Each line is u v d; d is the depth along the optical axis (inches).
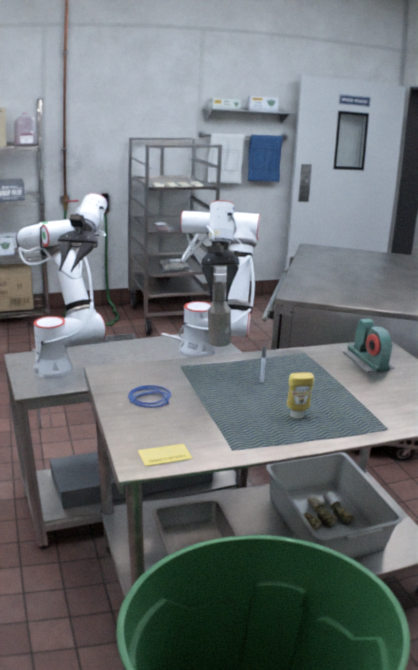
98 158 184.04
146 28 170.75
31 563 91.24
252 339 182.31
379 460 123.82
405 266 140.49
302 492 98.21
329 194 204.92
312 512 93.28
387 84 193.69
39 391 84.80
